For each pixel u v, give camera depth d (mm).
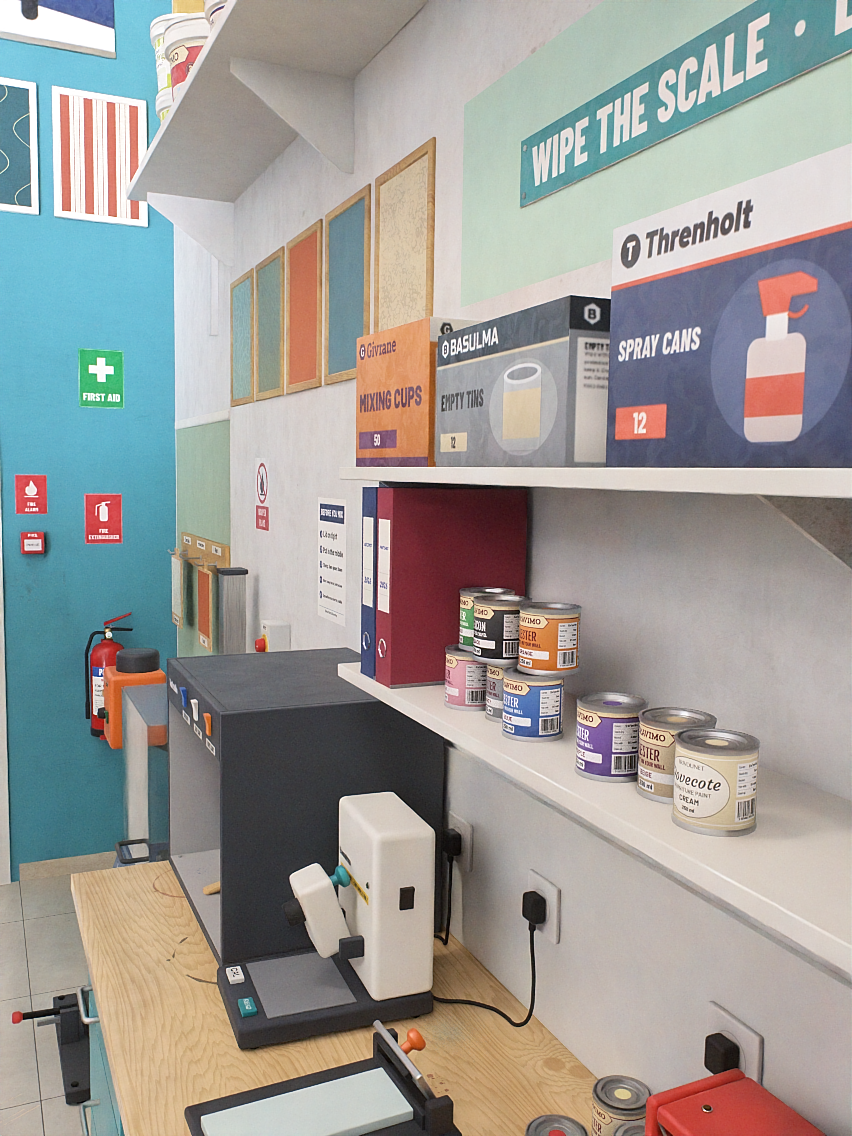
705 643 1170
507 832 1603
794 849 845
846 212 680
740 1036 1101
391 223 2004
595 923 1376
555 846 1468
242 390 3162
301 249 2557
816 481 688
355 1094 1282
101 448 4160
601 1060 1371
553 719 1174
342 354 2291
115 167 4063
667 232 851
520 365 1084
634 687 1300
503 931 1624
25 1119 2659
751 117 1079
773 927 737
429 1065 1408
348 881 1547
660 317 862
